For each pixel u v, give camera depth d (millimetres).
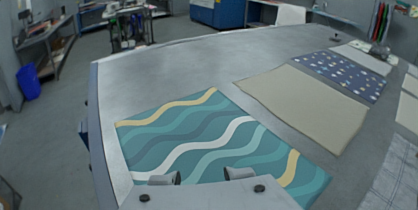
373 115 489
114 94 481
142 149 334
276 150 371
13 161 696
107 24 3008
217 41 933
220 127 419
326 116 477
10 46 1110
